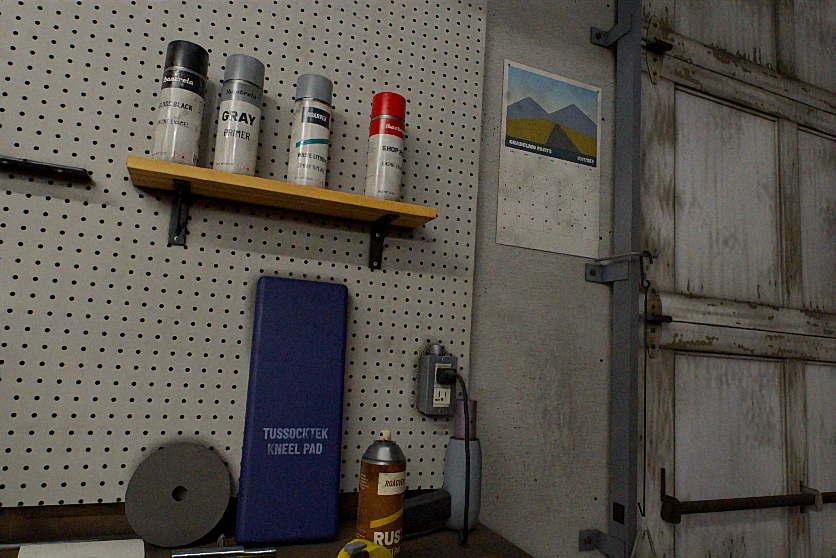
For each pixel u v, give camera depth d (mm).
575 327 1258
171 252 913
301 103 944
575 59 1337
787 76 1601
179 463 862
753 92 1531
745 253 1472
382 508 752
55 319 839
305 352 932
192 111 867
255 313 924
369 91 1084
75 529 844
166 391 890
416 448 1050
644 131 1351
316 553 836
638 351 1274
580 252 1281
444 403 1026
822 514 1491
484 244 1184
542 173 1260
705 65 1463
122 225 888
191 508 843
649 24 1391
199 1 971
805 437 1476
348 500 1014
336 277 1021
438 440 1069
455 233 1129
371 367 1030
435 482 1058
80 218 866
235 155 878
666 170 1368
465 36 1187
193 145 868
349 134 1059
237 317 944
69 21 887
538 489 1177
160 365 890
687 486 1309
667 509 1225
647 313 1293
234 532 905
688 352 1344
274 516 852
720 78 1482
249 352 946
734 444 1385
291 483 873
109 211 883
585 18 1363
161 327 896
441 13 1168
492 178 1208
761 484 1409
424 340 1078
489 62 1236
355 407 1011
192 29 962
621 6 1346
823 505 1496
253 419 874
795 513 1431
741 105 1513
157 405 883
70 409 835
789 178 1558
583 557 1205
